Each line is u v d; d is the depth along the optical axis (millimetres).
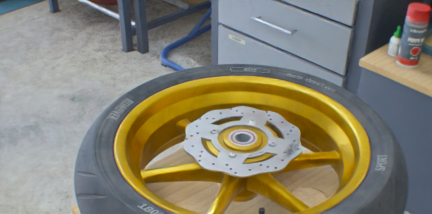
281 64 2025
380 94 1681
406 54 1601
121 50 2751
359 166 973
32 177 1966
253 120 1081
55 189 1915
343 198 902
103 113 1093
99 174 940
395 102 1652
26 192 1900
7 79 2530
